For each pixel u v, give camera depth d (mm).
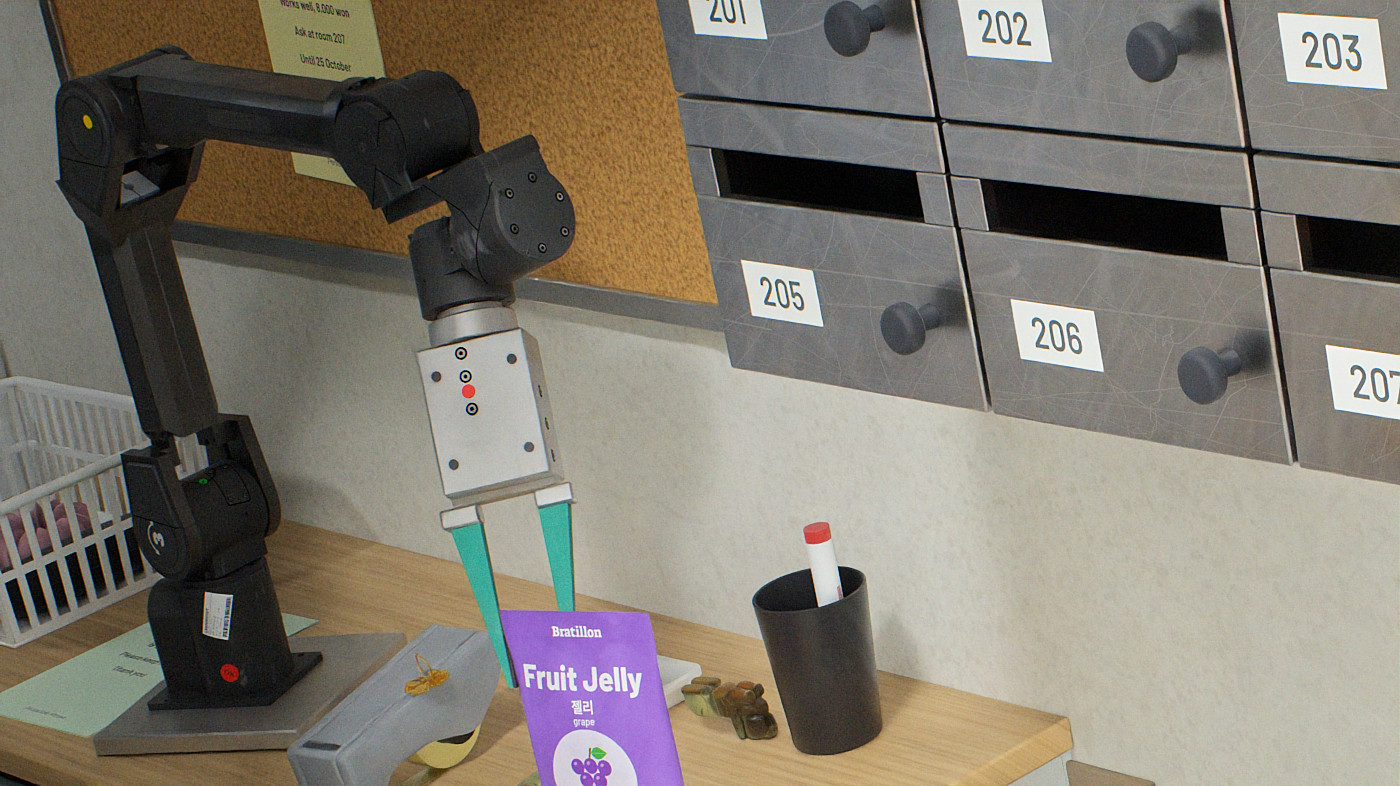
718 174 2010
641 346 2601
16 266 3217
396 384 2849
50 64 3045
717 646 2628
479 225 2273
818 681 2394
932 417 2401
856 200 2108
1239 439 1792
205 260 2984
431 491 2871
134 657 2796
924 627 2490
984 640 2449
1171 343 1801
